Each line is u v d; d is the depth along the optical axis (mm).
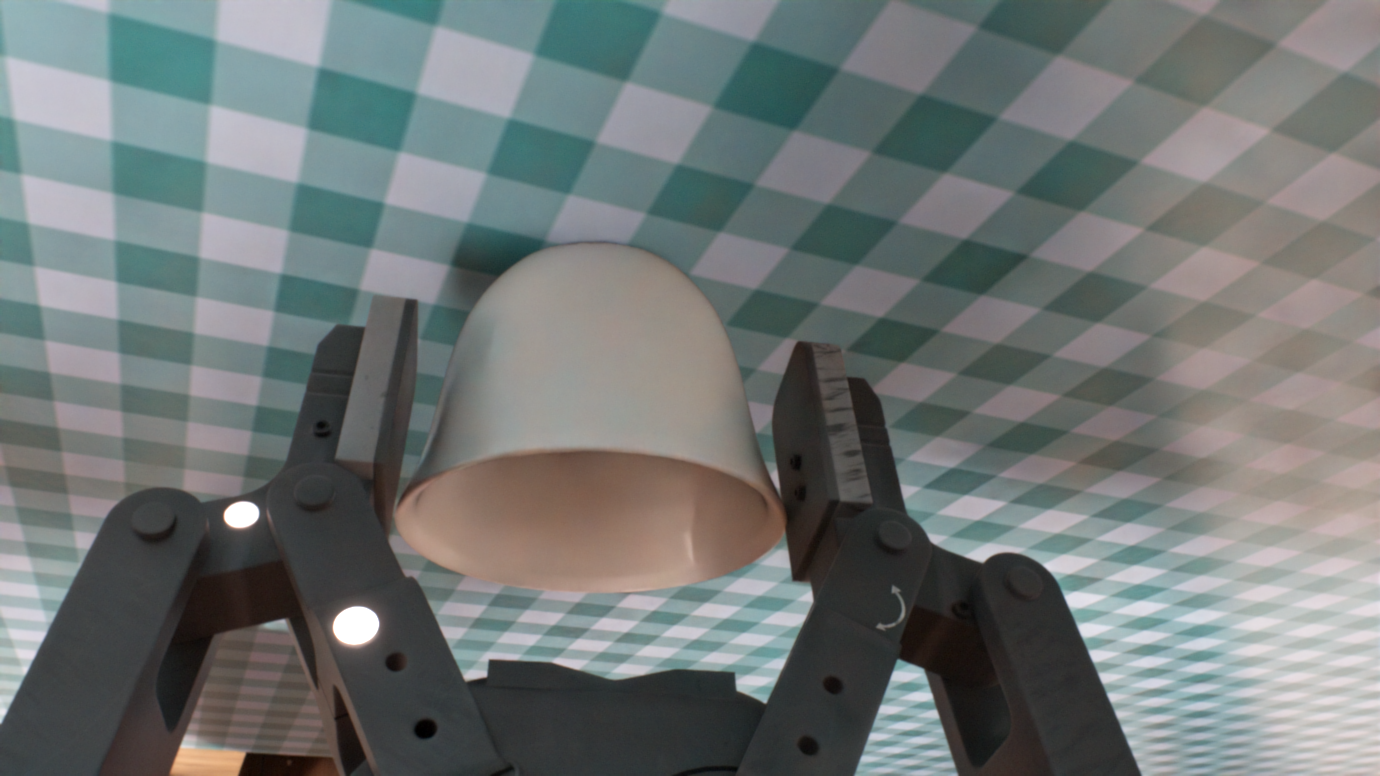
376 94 161
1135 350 230
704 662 440
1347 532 325
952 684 167
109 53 153
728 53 155
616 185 180
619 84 160
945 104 165
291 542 140
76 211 183
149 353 224
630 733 132
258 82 159
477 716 123
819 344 187
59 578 340
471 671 445
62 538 311
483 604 370
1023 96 164
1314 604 386
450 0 146
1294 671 468
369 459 152
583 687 136
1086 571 351
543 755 128
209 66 156
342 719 139
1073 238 195
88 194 180
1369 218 191
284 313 212
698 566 208
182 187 179
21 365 227
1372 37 154
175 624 133
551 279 182
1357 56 158
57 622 127
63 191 179
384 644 127
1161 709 526
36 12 146
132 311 210
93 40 151
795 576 178
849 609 149
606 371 169
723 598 370
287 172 176
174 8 146
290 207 184
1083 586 364
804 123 168
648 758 130
